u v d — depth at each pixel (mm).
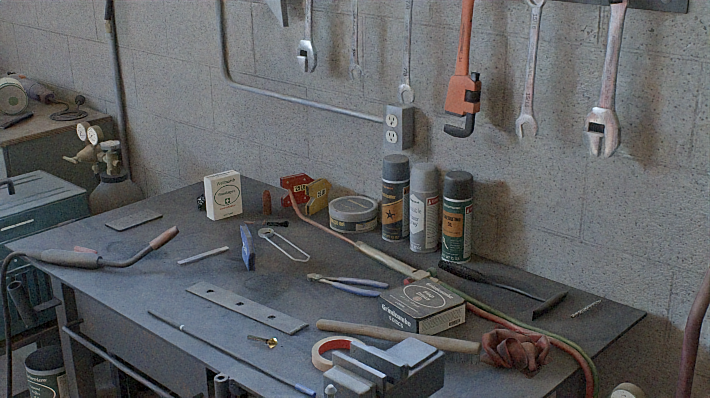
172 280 1830
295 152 2311
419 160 2008
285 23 2124
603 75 1566
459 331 1610
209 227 2101
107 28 2694
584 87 1658
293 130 2291
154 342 1782
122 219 2141
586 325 1625
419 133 1985
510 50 1751
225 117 2485
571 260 1790
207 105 2529
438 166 1972
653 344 1711
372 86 2046
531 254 1858
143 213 2177
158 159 2801
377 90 2038
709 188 1541
